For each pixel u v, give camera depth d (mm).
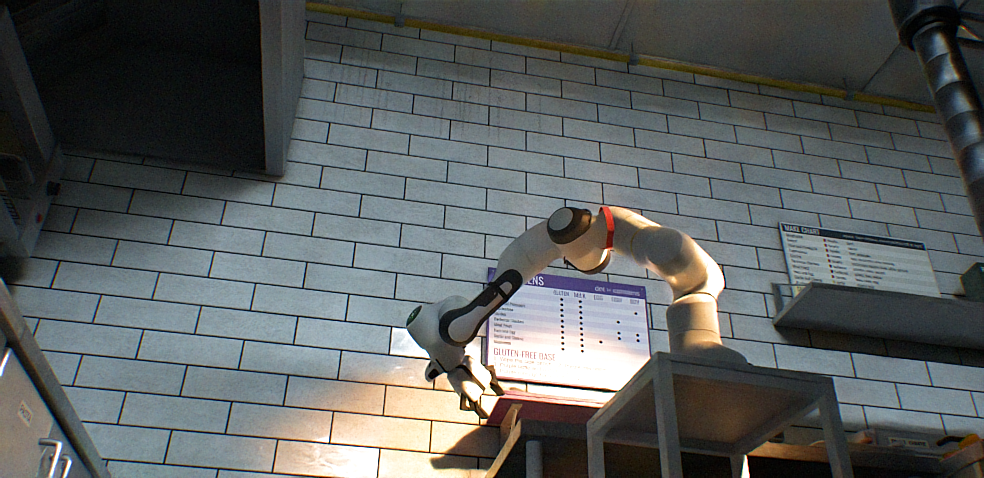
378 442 2561
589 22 3551
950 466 2068
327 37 3414
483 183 3170
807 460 2015
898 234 3445
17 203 2465
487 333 2816
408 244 2961
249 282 2766
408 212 3034
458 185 3142
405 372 2700
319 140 3130
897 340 3154
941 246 3457
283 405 2568
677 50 3670
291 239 2880
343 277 2841
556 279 2984
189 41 3145
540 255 2221
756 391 1702
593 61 3642
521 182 3208
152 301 2663
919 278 3318
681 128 3529
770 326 3075
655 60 3579
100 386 2489
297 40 2900
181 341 2611
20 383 1639
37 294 2602
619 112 3508
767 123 3646
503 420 2621
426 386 2688
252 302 2730
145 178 2897
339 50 3389
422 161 3170
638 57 3563
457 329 2171
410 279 2887
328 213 2968
